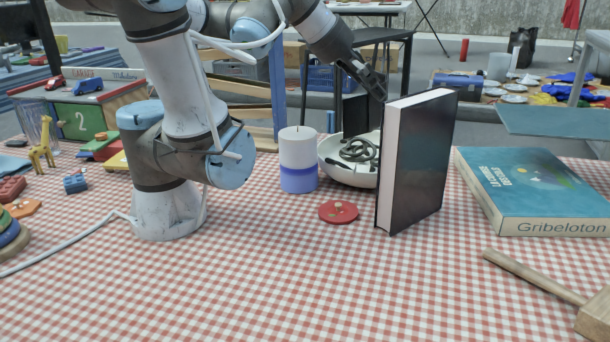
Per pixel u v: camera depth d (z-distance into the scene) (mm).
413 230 639
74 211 720
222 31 591
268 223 670
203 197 633
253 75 3753
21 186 795
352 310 493
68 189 771
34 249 621
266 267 570
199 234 647
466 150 818
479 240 610
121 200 752
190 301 515
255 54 579
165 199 617
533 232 610
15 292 535
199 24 582
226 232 650
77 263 588
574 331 452
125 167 705
